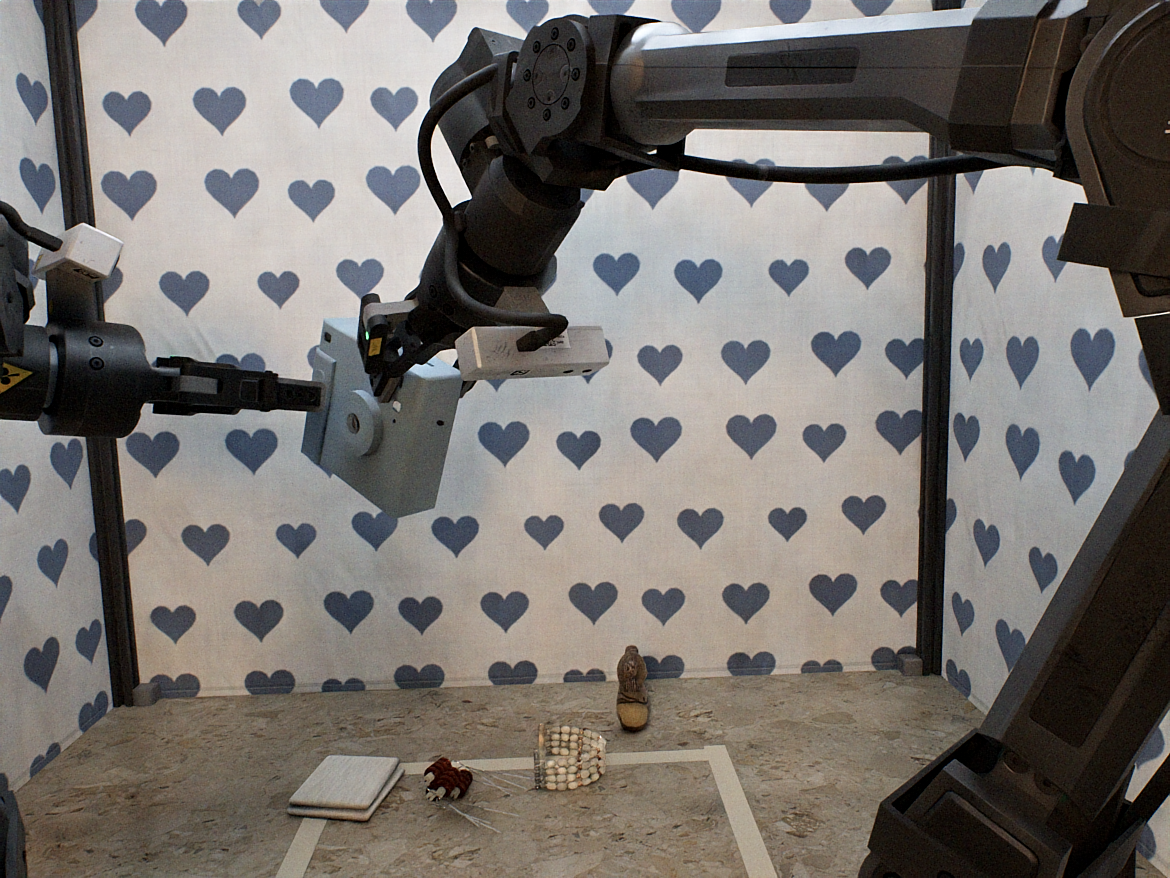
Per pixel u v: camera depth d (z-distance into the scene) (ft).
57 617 2.487
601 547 2.831
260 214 2.657
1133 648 0.860
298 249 2.674
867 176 1.205
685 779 2.250
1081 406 2.058
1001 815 0.924
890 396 2.801
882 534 2.860
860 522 2.852
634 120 1.302
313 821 2.097
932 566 2.815
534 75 1.387
